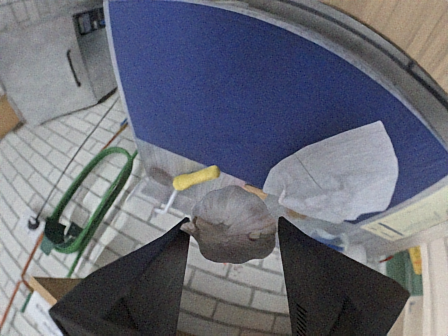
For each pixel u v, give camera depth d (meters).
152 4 0.151
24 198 0.439
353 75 0.153
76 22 0.406
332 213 0.389
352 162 0.248
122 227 0.523
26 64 0.362
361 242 0.481
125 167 0.540
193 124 0.311
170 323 0.061
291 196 0.373
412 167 0.199
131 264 0.052
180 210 0.587
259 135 0.282
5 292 0.225
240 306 0.469
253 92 0.223
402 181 0.229
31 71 0.401
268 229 0.091
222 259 0.093
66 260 0.399
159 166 0.498
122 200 0.574
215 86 0.233
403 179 0.225
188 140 0.354
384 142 0.194
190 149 0.377
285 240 0.087
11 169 0.469
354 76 0.153
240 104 0.246
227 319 0.434
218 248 0.085
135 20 0.172
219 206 0.096
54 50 0.415
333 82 0.171
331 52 0.145
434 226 0.273
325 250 0.059
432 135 0.144
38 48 0.357
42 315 0.155
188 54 0.203
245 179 0.400
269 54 0.174
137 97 0.296
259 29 0.154
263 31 0.154
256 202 0.097
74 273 0.390
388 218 0.326
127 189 0.604
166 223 0.571
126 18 0.170
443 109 0.566
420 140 0.161
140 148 0.452
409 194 0.242
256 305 0.474
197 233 0.064
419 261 1.545
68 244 0.357
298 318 0.058
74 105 0.680
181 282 0.081
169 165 0.471
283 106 0.224
